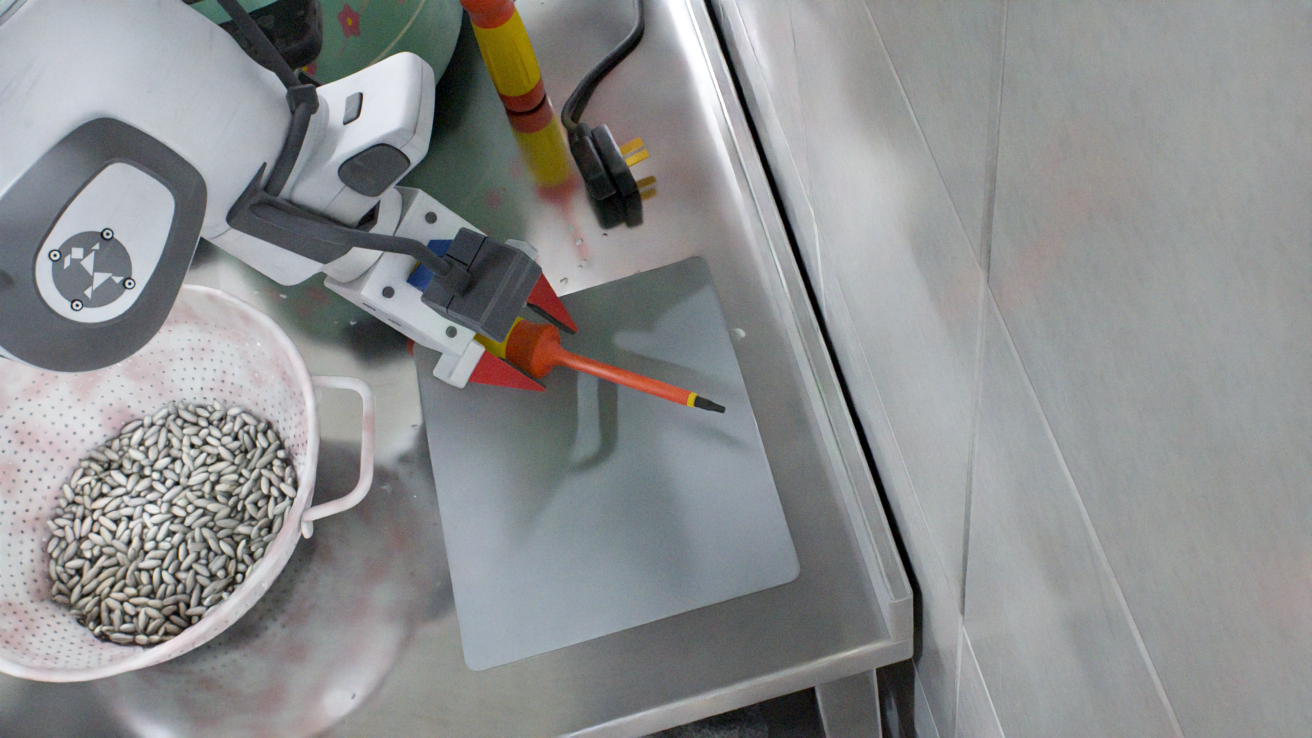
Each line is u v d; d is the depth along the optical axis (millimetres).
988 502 429
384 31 846
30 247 595
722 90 826
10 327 606
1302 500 193
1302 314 177
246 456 801
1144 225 224
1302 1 154
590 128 883
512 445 803
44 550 791
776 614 732
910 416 539
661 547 759
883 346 557
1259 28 166
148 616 760
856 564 738
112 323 618
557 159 897
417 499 797
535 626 749
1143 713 315
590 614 747
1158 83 201
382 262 720
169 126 634
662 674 727
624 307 835
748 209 832
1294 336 181
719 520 761
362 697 746
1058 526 345
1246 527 217
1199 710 271
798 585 738
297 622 773
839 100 490
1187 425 231
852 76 451
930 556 603
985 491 428
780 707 1172
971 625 537
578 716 723
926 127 362
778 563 744
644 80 917
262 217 648
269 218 645
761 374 800
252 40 665
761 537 752
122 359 641
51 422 863
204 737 750
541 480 789
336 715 744
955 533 513
